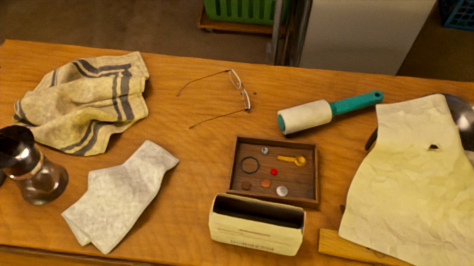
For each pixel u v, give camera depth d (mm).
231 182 690
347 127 773
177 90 826
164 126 770
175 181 698
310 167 711
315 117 734
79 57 880
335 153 737
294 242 558
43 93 732
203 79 846
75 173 706
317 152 705
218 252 624
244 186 687
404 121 608
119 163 719
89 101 766
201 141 750
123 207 638
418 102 636
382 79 851
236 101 811
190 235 640
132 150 736
